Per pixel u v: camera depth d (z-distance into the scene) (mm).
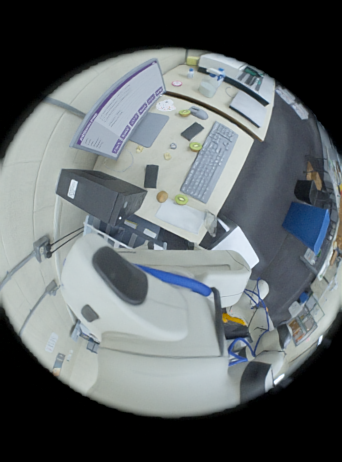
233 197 1264
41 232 332
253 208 1293
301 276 1781
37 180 208
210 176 525
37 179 205
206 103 373
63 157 289
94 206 306
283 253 1513
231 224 804
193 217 606
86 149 231
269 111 300
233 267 131
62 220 486
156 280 67
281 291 1892
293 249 1487
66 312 694
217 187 552
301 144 756
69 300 53
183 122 435
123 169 530
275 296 1938
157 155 507
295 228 1039
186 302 62
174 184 556
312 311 1265
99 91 154
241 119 390
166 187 561
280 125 743
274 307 2145
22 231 196
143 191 490
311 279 1924
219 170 513
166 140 477
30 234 253
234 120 414
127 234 550
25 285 205
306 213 864
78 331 861
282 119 659
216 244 773
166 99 371
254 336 282
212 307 71
